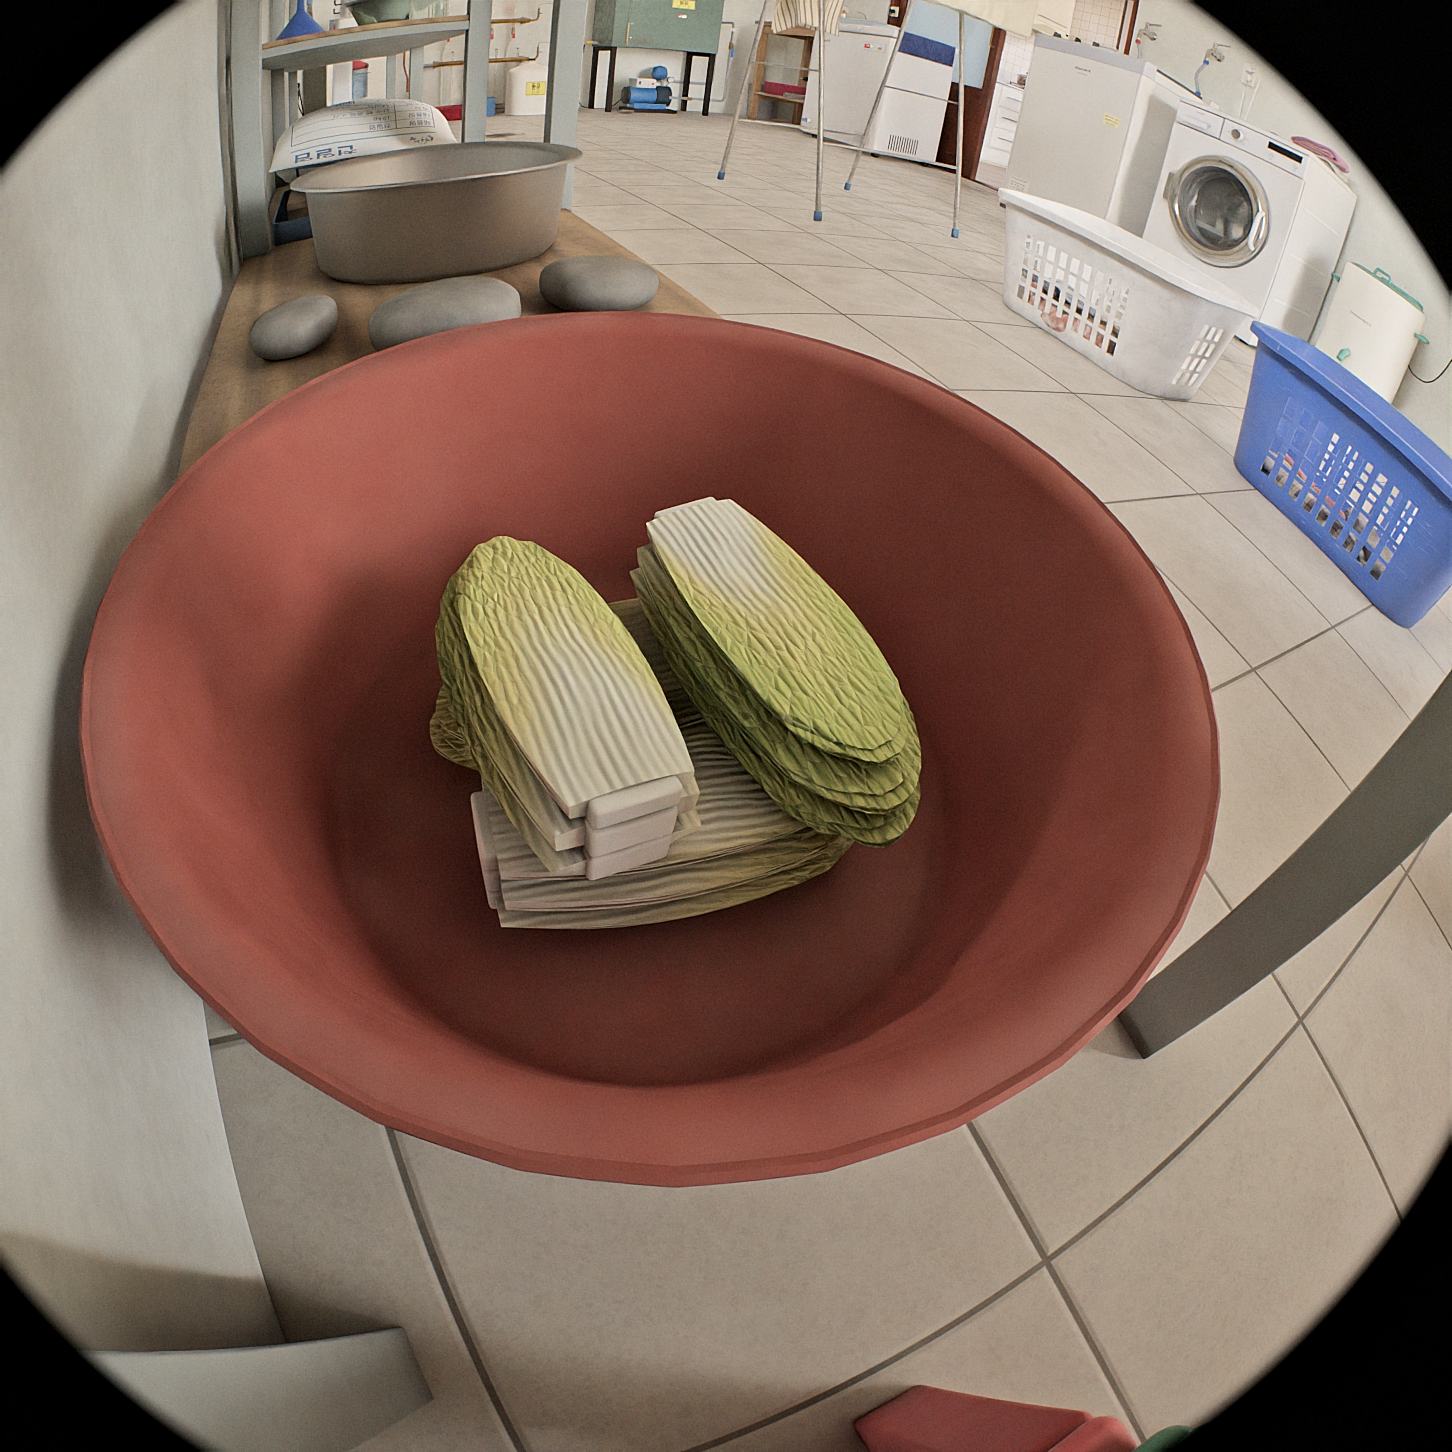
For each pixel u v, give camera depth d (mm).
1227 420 1271
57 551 301
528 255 843
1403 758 225
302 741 455
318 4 2894
